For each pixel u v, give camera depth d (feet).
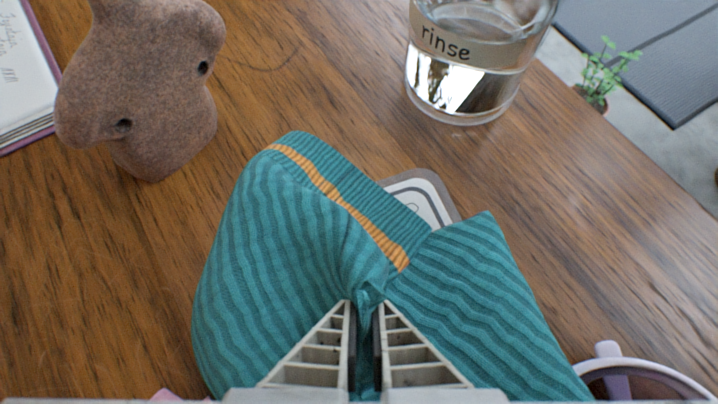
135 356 0.567
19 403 0.258
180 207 0.666
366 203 0.645
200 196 0.675
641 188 0.686
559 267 0.626
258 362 0.475
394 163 0.704
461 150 0.717
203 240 0.642
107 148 0.662
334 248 0.475
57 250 0.633
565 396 0.466
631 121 3.884
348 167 0.679
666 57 4.212
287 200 0.521
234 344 0.479
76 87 0.489
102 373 0.558
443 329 0.536
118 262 0.626
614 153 0.716
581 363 0.517
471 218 0.603
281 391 0.317
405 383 0.360
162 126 0.612
